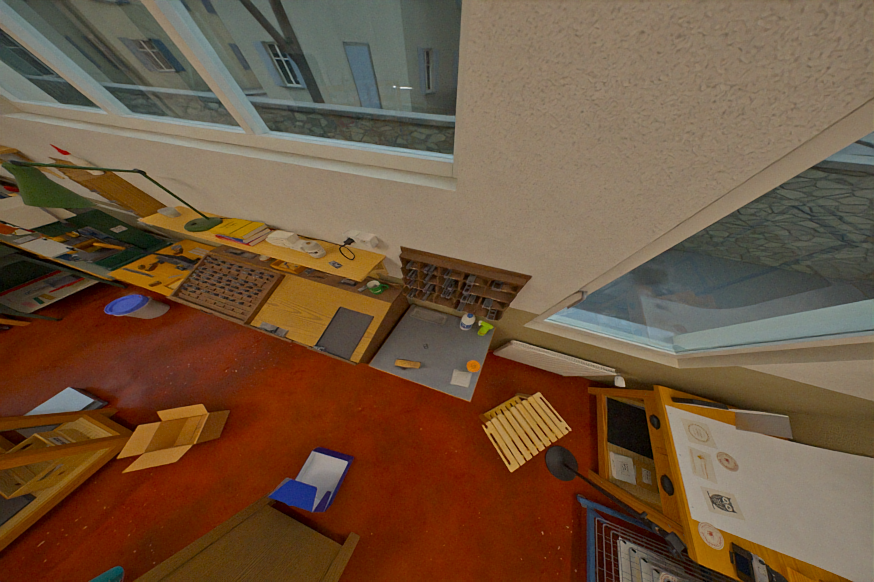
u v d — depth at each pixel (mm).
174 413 1463
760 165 296
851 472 888
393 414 1670
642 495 1282
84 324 2122
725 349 832
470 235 623
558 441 1582
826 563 802
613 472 1336
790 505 909
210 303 1221
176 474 1400
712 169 316
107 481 1369
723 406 1069
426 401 1739
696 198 357
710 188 338
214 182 805
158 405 1665
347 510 1313
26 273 2205
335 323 1117
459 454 1513
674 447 1038
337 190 625
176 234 1776
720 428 1096
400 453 1508
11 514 1156
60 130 810
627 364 1221
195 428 1565
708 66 237
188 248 1679
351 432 1583
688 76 247
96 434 1405
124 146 771
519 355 1588
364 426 1610
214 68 501
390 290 1183
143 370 1840
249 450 1495
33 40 585
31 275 2233
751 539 840
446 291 929
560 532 1277
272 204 819
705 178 329
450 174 540
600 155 344
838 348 632
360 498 1349
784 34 207
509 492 1388
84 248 1444
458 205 533
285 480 1225
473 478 1429
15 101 853
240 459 1461
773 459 1014
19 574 1122
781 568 794
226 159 655
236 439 1534
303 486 1164
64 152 914
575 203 432
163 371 1839
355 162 599
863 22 191
